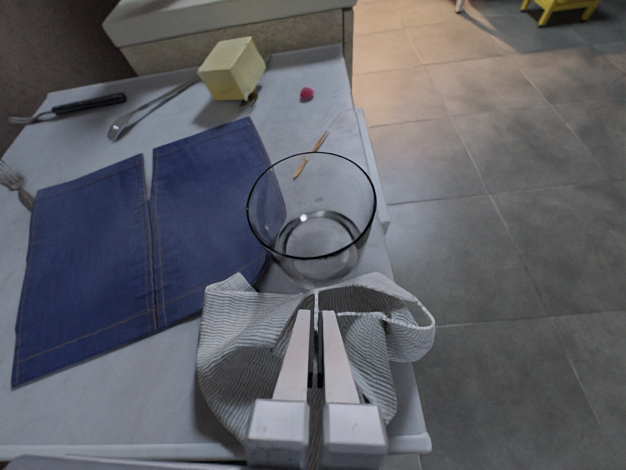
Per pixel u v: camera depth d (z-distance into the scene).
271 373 0.190
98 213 0.298
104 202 0.305
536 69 1.650
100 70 0.670
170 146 0.342
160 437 0.185
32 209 0.307
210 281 0.238
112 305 0.238
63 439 0.191
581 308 0.946
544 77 1.602
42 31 0.526
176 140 0.352
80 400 0.204
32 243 0.287
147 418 0.192
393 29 2.105
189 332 0.221
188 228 0.271
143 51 0.437
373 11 2.306
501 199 1.212
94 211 0.300
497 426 0.811
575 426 0.786
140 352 0.217
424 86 1.691
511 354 0.903
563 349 0.890
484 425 0.817
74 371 0.216
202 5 0.385
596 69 1.586
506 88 1.591
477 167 1.319
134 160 0.337
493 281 1.033
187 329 0.222
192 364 0.208
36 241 0.287
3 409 0.207
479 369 0.893
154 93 0.420
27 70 0.492
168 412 0.193
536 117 1.442
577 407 0.808
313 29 0.423
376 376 0.154
